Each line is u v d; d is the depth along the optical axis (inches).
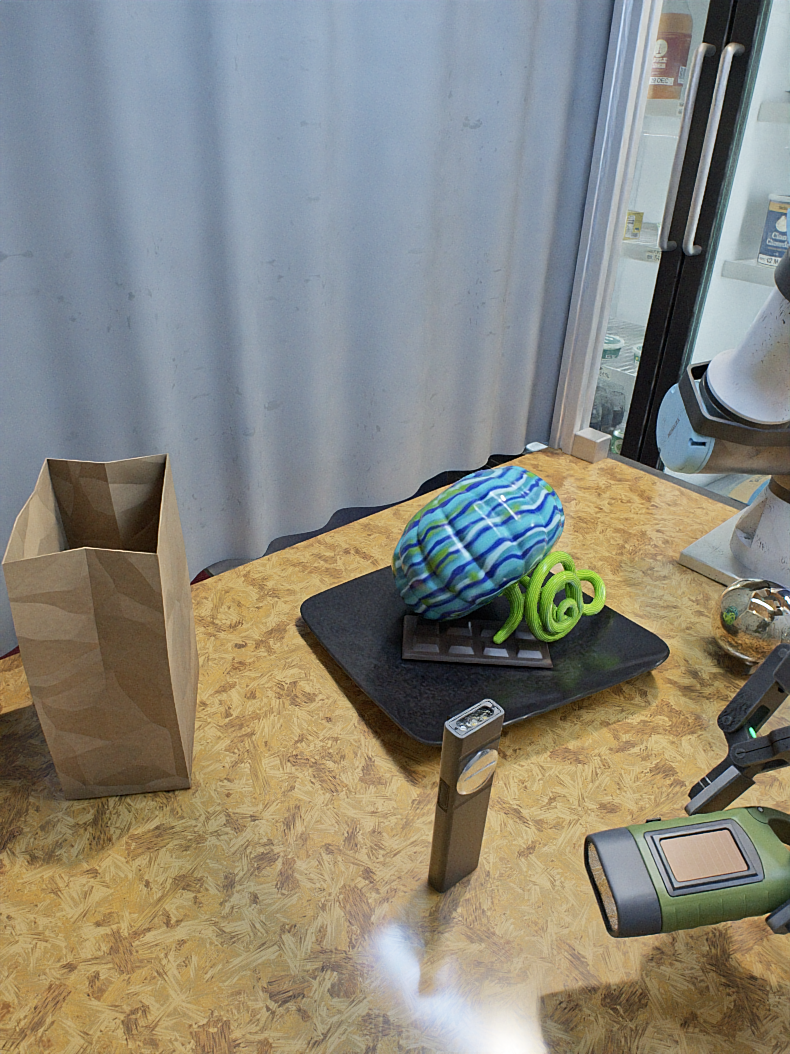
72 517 20.01
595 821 19.08
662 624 26.97
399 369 31.39
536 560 22.97
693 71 48.71
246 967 15.32
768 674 14.75
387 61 25.16
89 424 23.33
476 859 17.44
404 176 27.44
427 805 19.36
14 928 15.74
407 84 25.85
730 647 23.97
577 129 33.76
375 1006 14.73
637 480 38.12
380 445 32.78
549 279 36.87
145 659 17.03
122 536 20.19
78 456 23.70
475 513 22.26
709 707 23.09
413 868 17.66
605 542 32.21
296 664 24.19
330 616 25.77
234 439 27.07
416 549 23.11
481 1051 14.02
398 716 20.88
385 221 27.95
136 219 21.14
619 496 36.34
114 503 19.69
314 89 23.54
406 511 34.00
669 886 13.01
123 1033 13.98
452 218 30.89
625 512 34.84
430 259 30.20
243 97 22.10
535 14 29.02
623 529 33.34
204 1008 14.52
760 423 24.16
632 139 33.09
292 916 16.41
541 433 41.95
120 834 18.09
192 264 23.55
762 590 23.54
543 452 40.86
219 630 25.60
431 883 17.20
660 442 28.10
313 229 25.75
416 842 18.32
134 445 24.34
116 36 18.78
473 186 31.07
